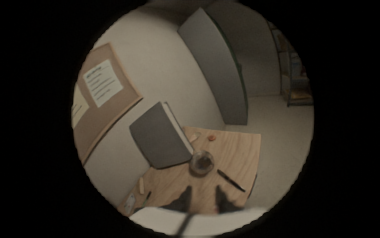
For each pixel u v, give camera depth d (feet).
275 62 2.112
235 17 1.549
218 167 0.807
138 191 0.757
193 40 2.012
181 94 2.199
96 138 0.614
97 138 0.631
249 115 3.815
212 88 3.283
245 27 1.780
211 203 0.449
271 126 2.389
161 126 1.010
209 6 1.473
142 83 1.387
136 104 1.321
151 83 1.545
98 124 0.686
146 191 0.815
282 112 2.294
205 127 3.029
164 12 1.256
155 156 1.109
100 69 0.592
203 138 1.399
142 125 1.043
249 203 0.872
